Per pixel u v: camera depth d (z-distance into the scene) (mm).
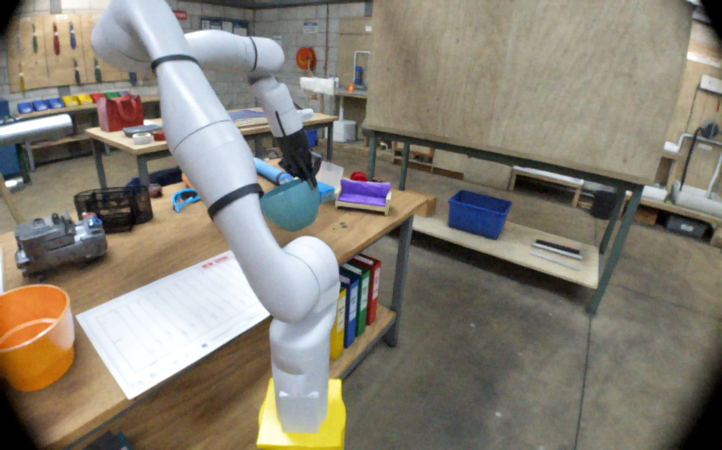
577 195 3722
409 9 2089
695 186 3374
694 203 3066
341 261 991
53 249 757
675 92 1465
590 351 1754
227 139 431
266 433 551
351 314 1365
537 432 1323
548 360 1696
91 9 4126
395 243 2762
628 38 1514
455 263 2536
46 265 748
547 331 1899
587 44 1628
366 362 1645
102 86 4571
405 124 2345
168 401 1120
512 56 1851
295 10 5761
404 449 1254
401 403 1446
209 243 1005
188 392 1164
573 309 2091
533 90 1845
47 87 3980
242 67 660
